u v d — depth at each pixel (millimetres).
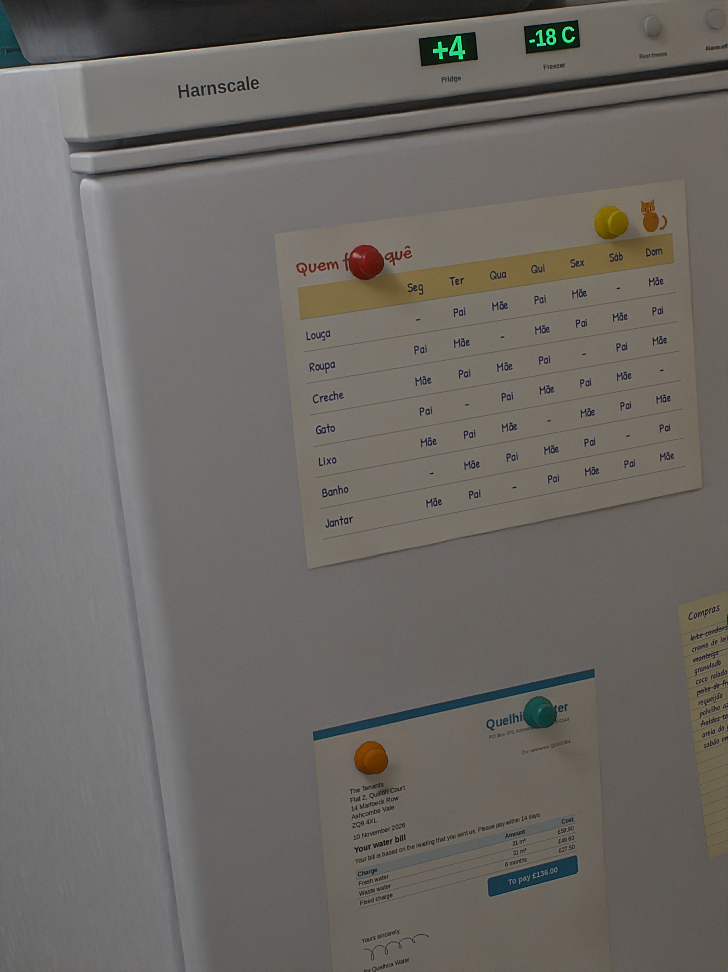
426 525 1327
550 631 1382
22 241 1353
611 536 1391
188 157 1219
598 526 1385
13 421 1460
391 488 1312
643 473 1393
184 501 1253
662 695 1430
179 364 1237
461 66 1291
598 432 1373
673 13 1351
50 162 1265
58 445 1368
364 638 1321
